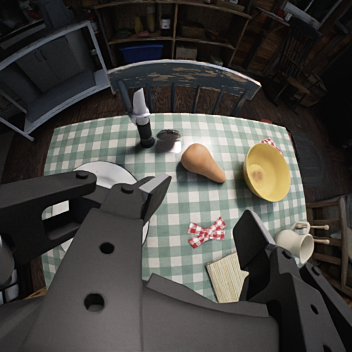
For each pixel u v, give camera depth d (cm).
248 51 125.9
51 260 23.5
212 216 29.3
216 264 25.7
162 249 27.0
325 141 142.8
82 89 96.8
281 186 27.8
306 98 135.7
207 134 33.9
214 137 33.8
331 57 85.6
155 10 73.5
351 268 41.2
